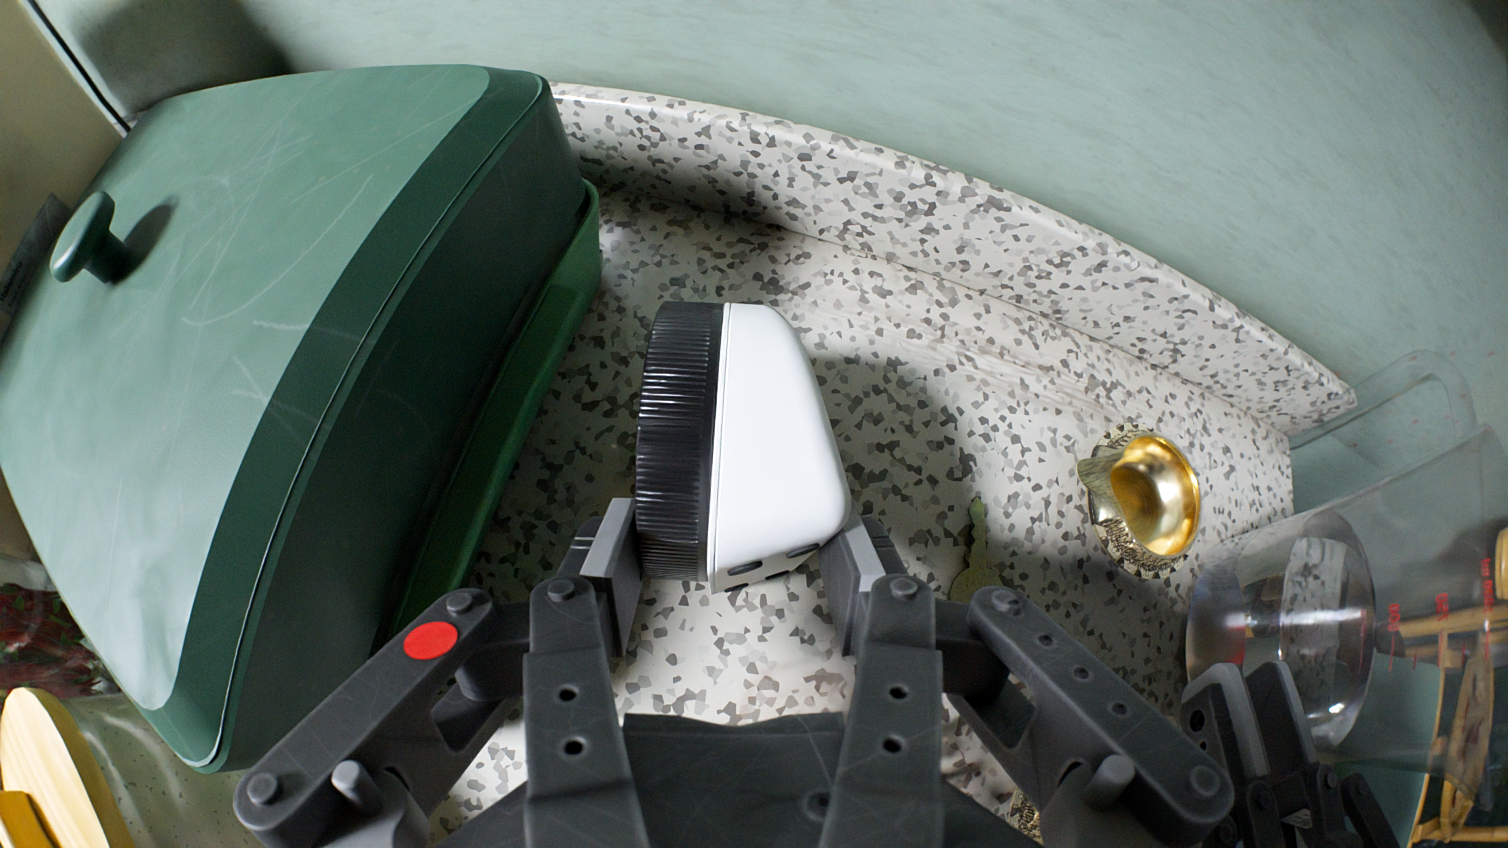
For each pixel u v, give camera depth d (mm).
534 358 148
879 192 191
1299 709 83
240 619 71
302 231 93
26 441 68
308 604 88
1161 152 136
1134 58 111
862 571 99
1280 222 129
